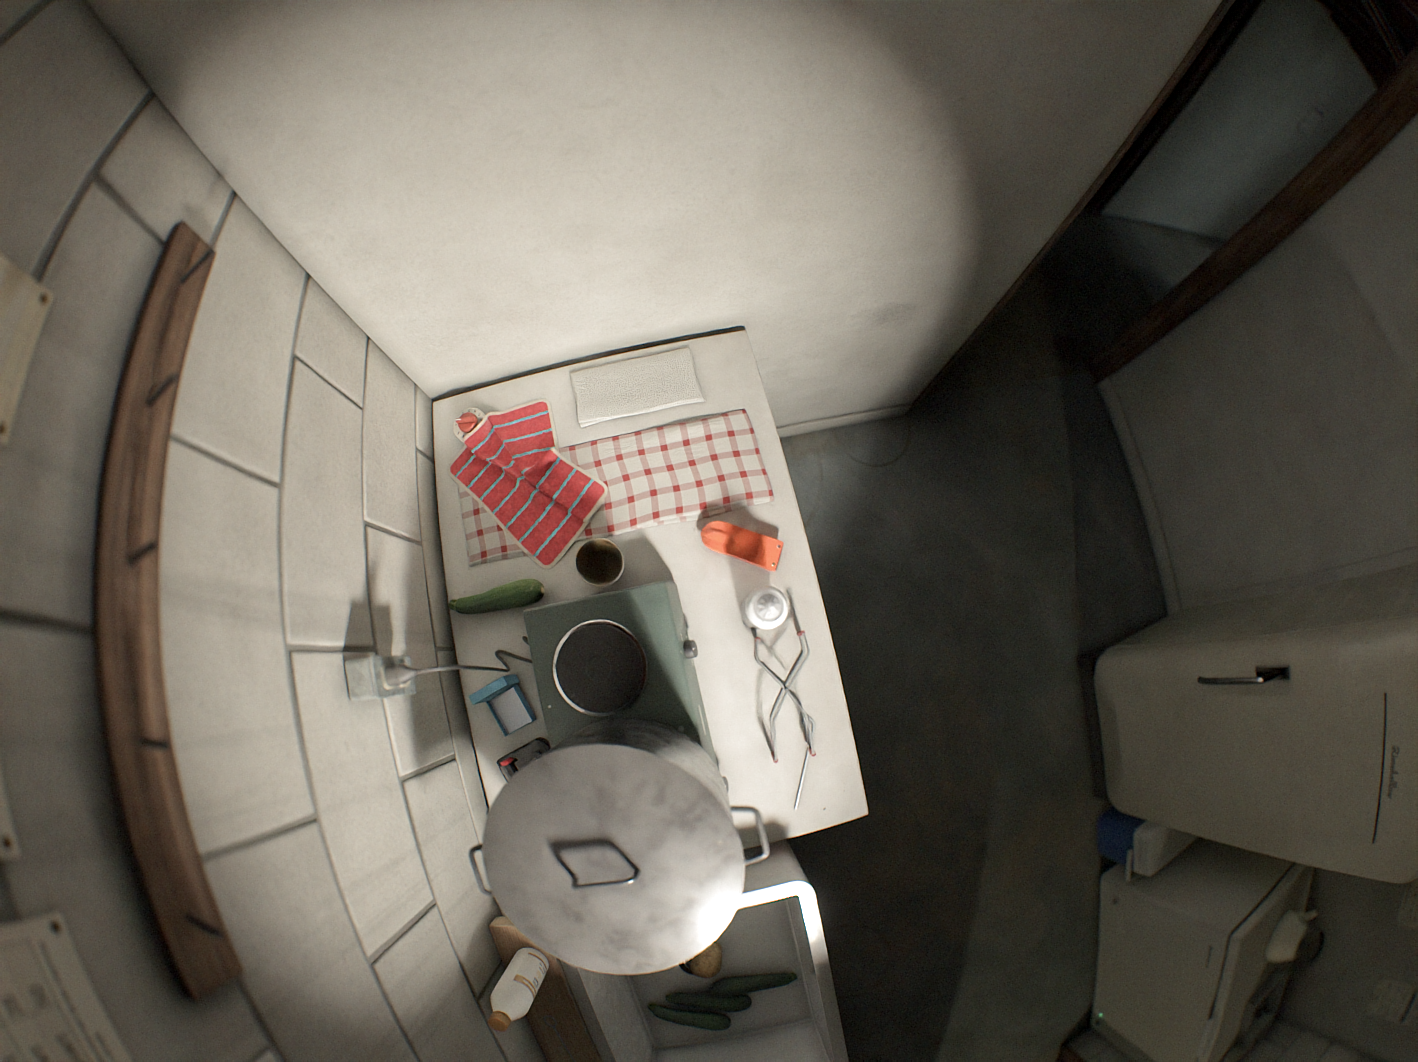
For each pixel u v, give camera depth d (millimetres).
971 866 1480
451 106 436
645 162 612
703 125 565
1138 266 2136
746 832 853
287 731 431
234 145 335
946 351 1403
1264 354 987
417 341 855
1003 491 1798
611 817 543
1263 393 1034
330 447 643
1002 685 1635
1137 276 2114
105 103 141
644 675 840
